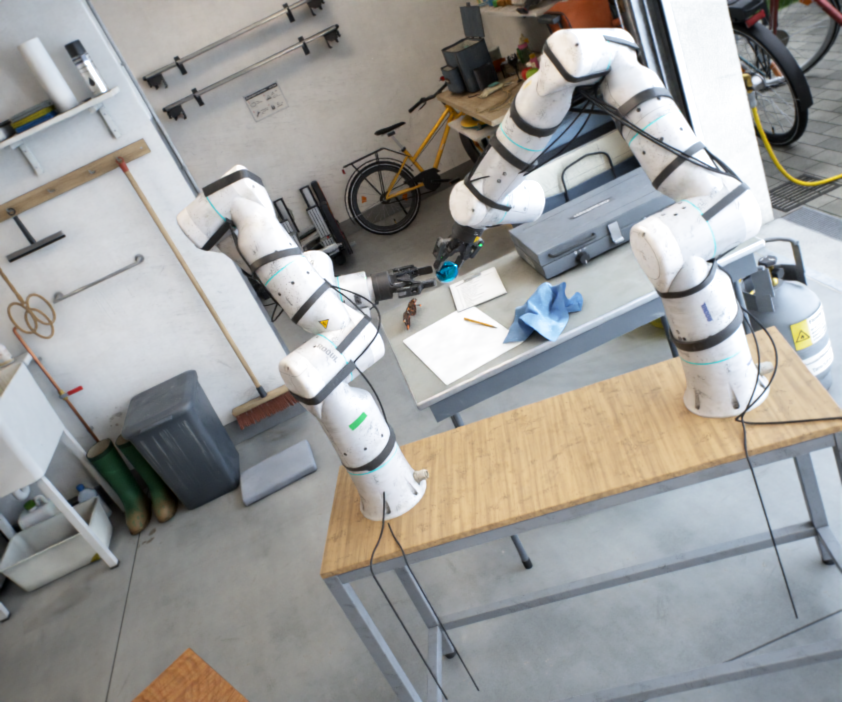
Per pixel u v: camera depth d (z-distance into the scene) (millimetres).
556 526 2562
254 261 1644
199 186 5775
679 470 1518
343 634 2550
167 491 3667
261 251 1635
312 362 1597
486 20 5596
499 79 4635
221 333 3715
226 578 3058
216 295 3640
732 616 2045
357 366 1642
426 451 1913
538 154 1684
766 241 2513
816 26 5658
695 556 2072
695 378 1591
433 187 5595
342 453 1705
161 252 3522
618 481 1557
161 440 3409
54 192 3332
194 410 3408
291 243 1662
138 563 3407
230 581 3031
